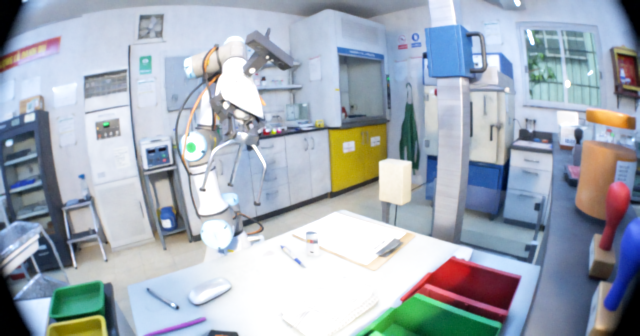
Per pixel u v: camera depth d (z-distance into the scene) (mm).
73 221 1869
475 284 438
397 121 3781
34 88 1379
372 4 3102
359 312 464
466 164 742
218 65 608
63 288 360
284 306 511
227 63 573
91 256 1823
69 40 1587
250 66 551
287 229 2605
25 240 605
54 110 1626
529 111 2339
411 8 3169
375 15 3580
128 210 2074
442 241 719
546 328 92
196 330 418
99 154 1848
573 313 90
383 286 558
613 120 146
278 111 3494
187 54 2581
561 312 97
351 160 3474
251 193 2633
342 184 3416
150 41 2251
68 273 1446
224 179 2422
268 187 2759
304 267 652
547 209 1799
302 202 3174
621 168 140
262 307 507
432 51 686
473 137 2249
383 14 3520
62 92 1665
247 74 566
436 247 693
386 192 1035
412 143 3635
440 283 502
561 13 1677
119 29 1985
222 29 2808
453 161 724
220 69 621
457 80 665
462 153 705
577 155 366
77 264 1626
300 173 3016
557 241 174
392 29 3487
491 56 1959
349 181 3497
